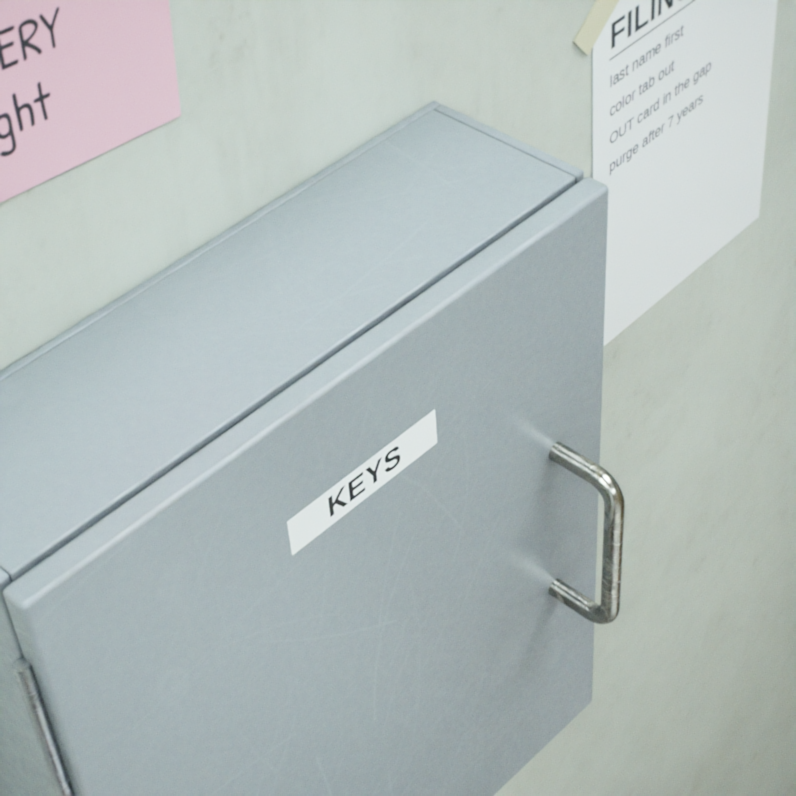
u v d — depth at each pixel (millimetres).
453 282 545
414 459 565
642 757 1120
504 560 648
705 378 921
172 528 485
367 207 578
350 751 626
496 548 639
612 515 627
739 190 846
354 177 592
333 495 538
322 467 527
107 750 510
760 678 1230
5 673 501
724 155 818
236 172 566
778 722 1313
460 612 641
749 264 897
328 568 557
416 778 678
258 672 554
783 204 894
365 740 631
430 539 598
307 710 589
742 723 1247
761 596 1150
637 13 703
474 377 571
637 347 844
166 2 508
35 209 508
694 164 799
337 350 525
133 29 503
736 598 1116
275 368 517
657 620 1030
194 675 527
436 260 553
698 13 739
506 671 695
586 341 618
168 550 488
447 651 648
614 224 769
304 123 581
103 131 512
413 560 596
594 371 633
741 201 854
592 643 748
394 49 599
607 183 748
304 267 555
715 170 818
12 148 489
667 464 936
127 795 530
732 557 1076
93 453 494
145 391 513
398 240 562
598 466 625
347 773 632
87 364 525
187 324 536
